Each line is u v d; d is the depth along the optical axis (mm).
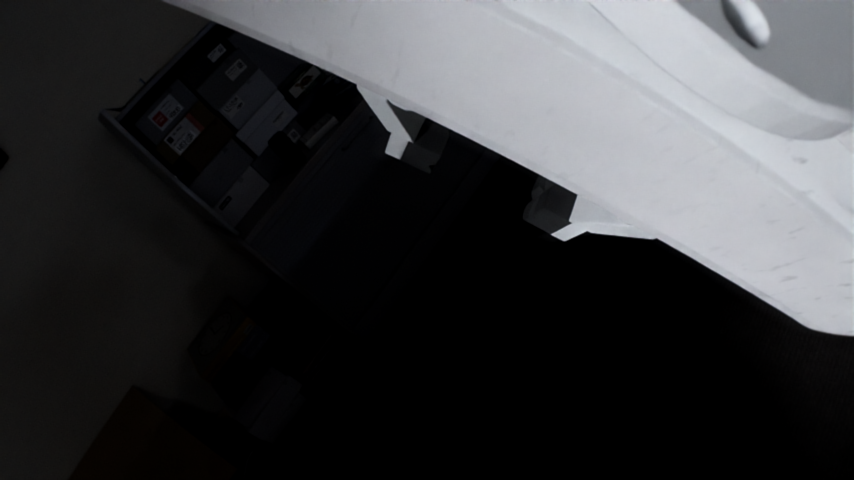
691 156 75
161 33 1880
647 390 1239
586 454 1224
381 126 1997
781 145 66
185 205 2058
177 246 2058
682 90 67
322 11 80
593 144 84
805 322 108
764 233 84
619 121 76
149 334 2020
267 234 1771
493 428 1451
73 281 1798
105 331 1899
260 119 1845
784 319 1109
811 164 66
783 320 1109
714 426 1063
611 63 69
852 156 59
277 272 1781
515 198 2110
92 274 1845
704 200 84
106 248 1871
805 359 1011
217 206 1801
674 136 73
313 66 2032
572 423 1310
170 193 2011
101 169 1820
